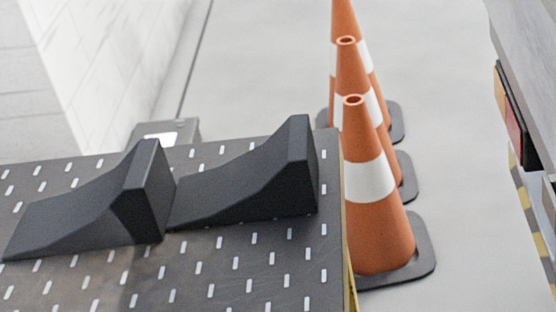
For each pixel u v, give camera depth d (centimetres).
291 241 101.7
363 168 180.0
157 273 97.4
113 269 98.3
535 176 151.4
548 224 139.2
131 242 101.5
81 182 114.3
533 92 107.1
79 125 200.6
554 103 94.8
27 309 92.9
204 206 105.8
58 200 108.1
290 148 103.0
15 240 102.2
